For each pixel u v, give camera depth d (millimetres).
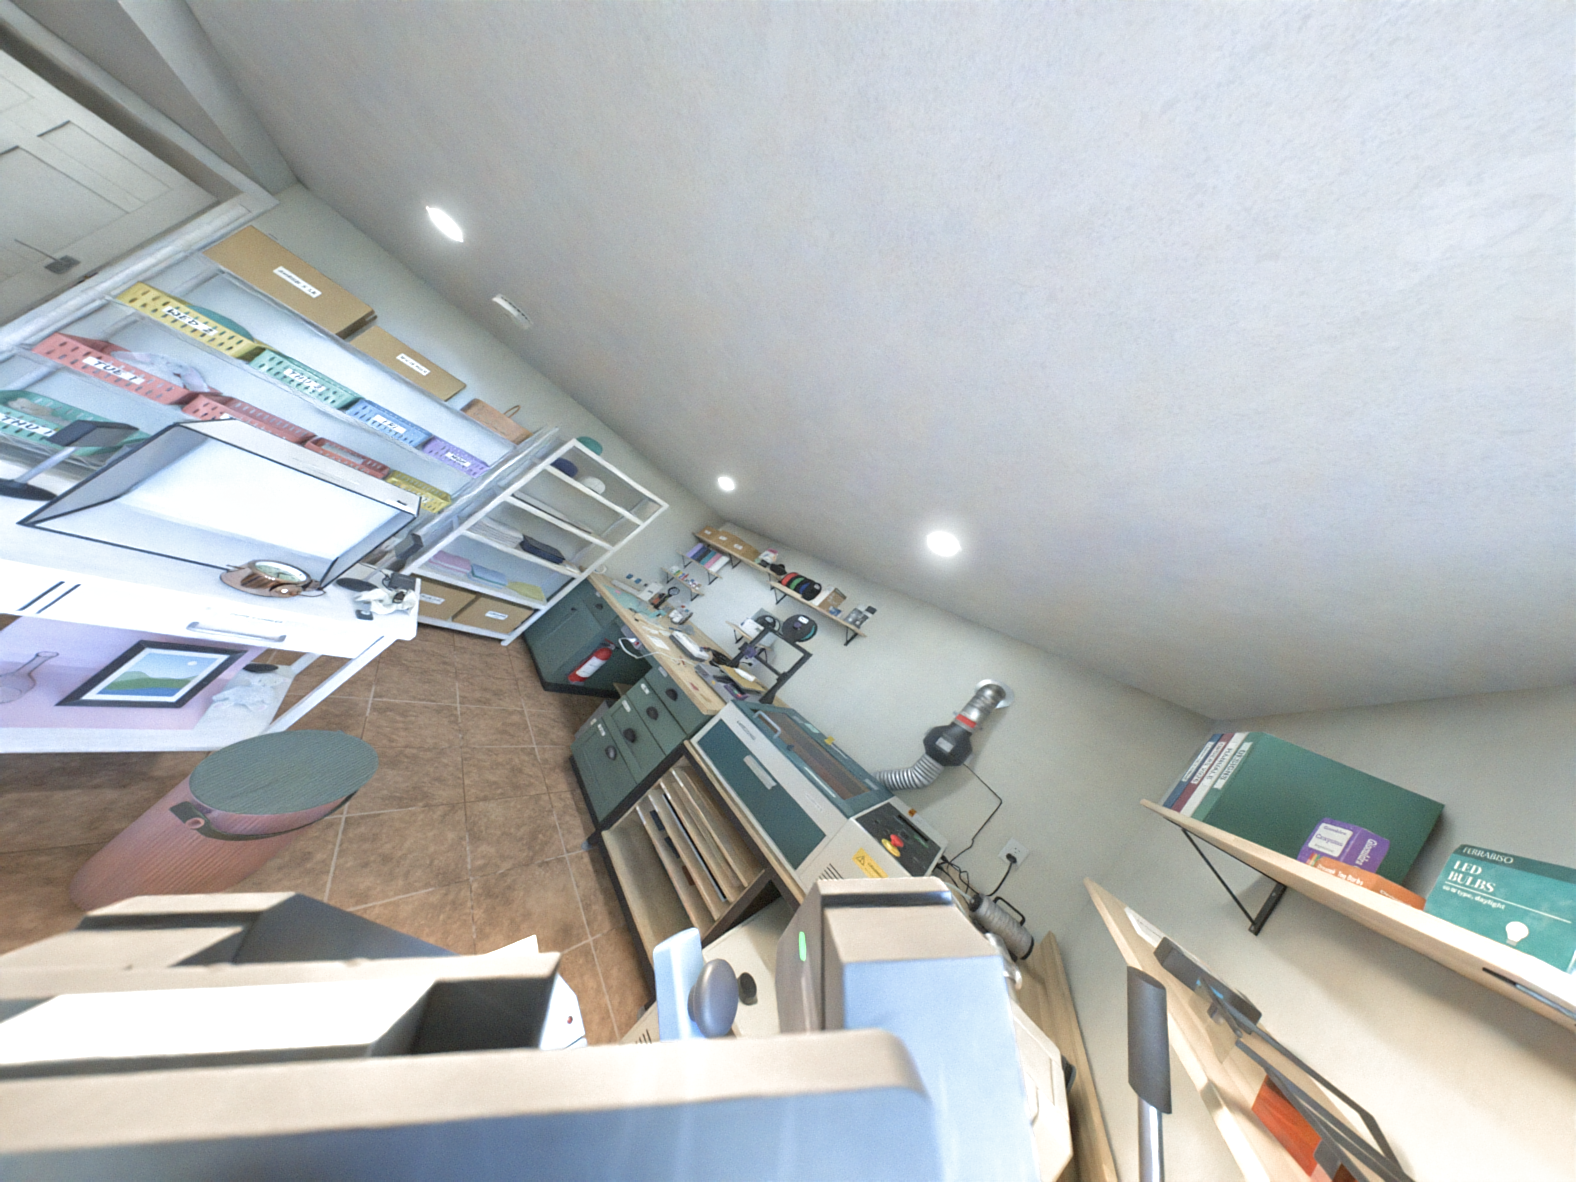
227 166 1371
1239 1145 278
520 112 604
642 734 1688
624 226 713
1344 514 479
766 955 1064
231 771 824
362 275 1679
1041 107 314
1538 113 217
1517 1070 344
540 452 2408
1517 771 503
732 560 3315
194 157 1346
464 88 621
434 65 611
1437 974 432
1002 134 340
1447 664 603
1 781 816
